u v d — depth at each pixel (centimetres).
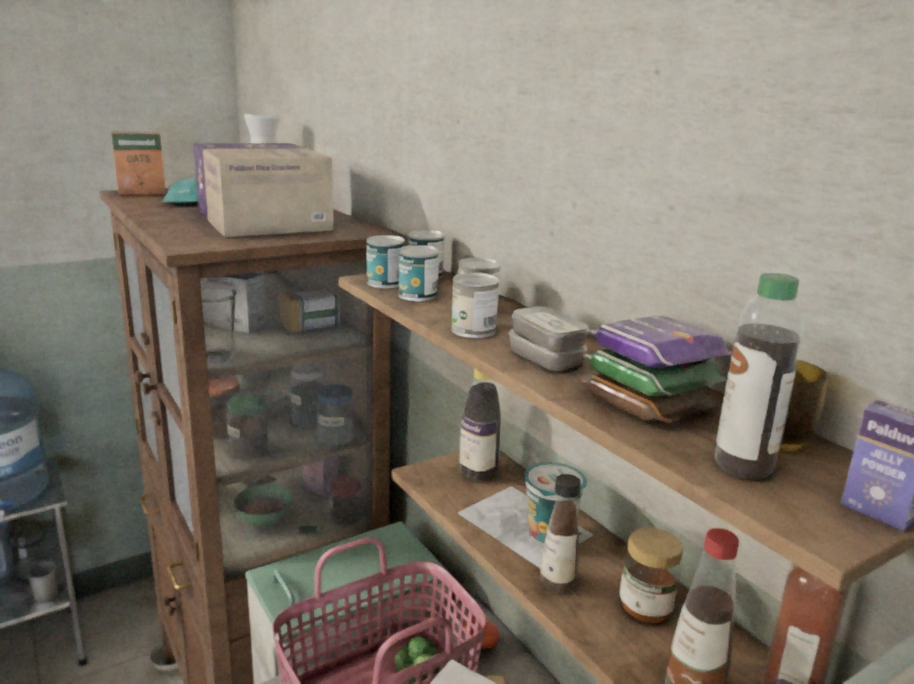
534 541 108.8
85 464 248.3
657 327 84.2
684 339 80.3
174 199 168.5
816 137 76.6
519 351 99.8
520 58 115.2
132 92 222.4
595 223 106.5
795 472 73.1
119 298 238.2
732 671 87.3
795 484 70.9
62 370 235.3
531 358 97.9
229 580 154.2
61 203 220.9
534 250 119.5
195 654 178.3
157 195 181.9
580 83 104.8
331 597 127.8
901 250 71.1
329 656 130.8
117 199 174.3
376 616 140.1
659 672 86.6
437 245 134.6
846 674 83.1
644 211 98.2
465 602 128.6
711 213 89.1
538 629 135.3
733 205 86.3
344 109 172.4
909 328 71.6
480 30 123.0
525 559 105.9
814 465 74.6
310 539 163.0
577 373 95.6
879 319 73.9
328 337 162.1
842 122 74.1
